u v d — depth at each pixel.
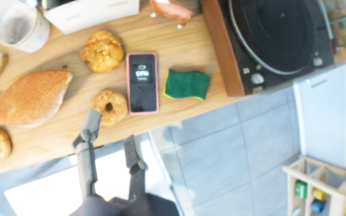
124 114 0.392
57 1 0.323
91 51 0.362
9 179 1.039
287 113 1.442
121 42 0.399
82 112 0.392
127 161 0.148
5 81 0.348
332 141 1.115
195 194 1.317
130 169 0.143
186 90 0.407
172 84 0.400
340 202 0.800
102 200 0.071
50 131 0.379
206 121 1.296
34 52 0.360
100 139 0.403
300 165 1.407
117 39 0.387
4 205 1.027
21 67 0.356
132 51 0.405
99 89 0.397
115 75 0.401
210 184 1.335
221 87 0.450
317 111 1.234
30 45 0.323
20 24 0.336
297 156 1.505
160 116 0.425
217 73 0.446
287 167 1.412
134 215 0.064
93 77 0.392
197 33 0.431
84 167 0.092
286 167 1.419
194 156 1.295
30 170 1.076
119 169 0.482
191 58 0.431
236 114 1.339
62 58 0.376
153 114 0.422
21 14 0.317
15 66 0.352
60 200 0.453
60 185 0.452
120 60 0.387
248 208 1.428
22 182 0.491
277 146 1.440
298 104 1.436
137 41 0.406
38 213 0.439
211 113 1.300
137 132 0.418
